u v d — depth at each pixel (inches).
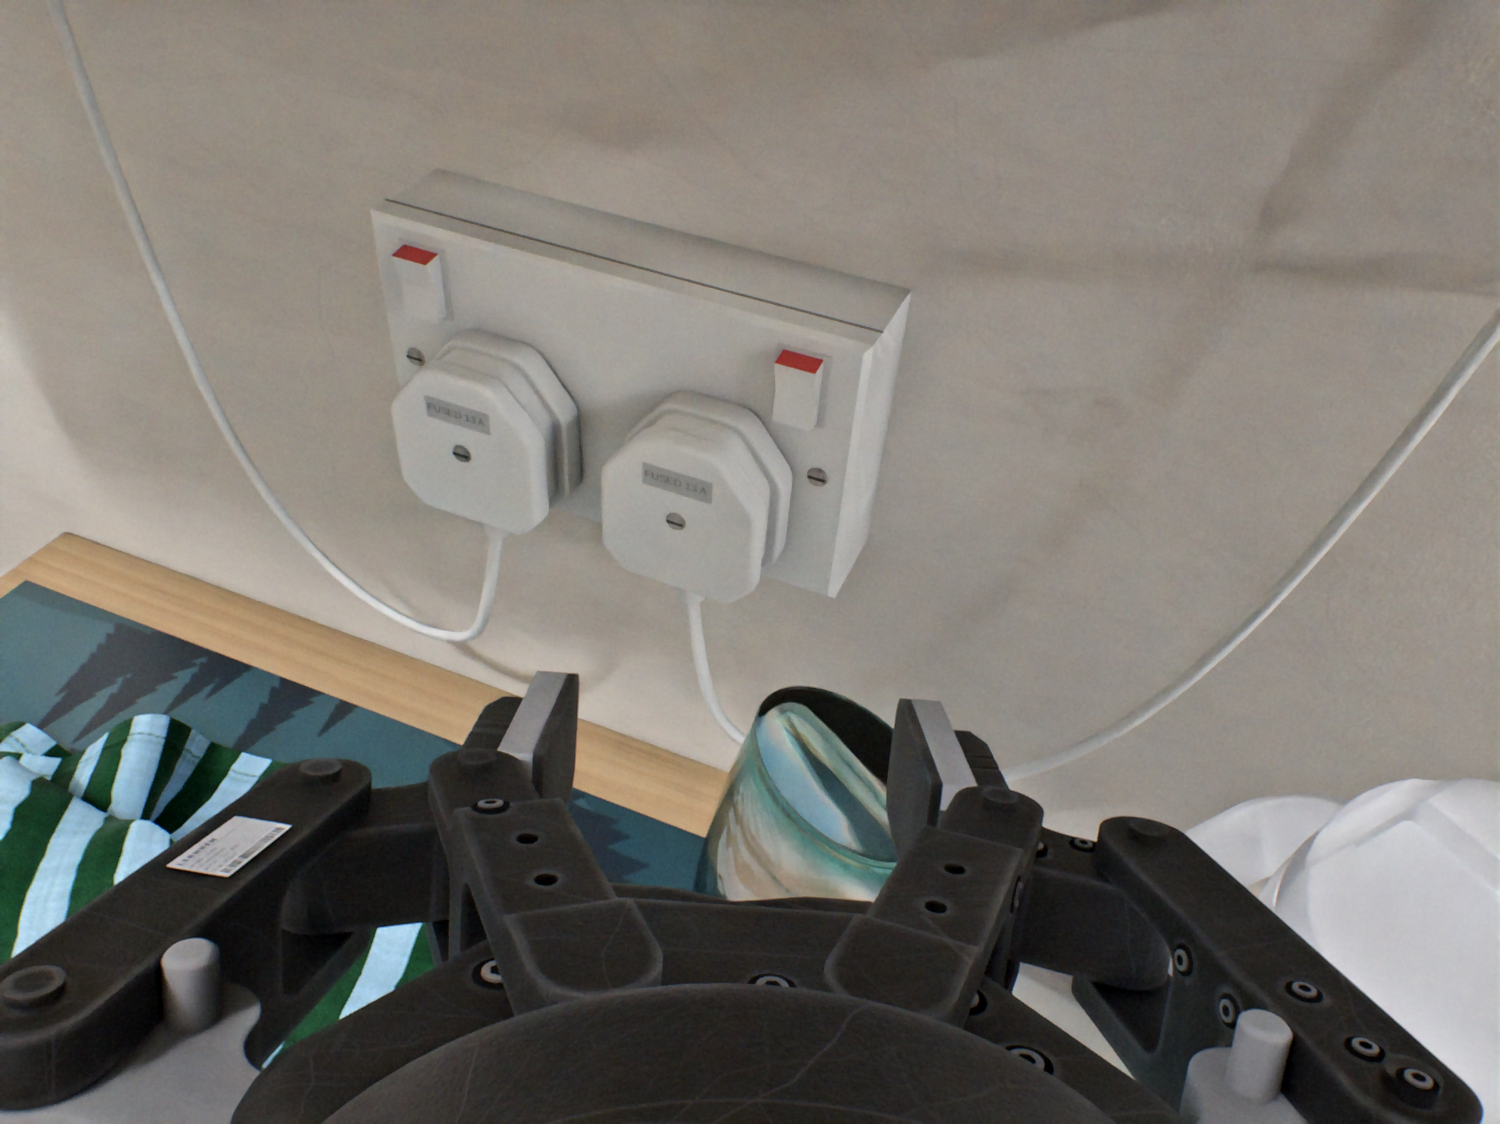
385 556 18.66
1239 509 12.54
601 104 12.47
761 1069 2.57
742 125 12.01
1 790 14.94
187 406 18.22
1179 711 14.52
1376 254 10.52
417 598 19.03
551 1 11.98
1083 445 12.77
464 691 19.43
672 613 16.93
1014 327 12.23
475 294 12.94
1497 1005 5.77
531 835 5.15
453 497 13.63
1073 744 15.53
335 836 5.65
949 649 15.33
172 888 4.86
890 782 8.03
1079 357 12.17
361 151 14.02
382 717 18.86
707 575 12.83
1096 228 11.30
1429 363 10.92
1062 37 10.40
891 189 11.83
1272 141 10.28
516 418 12.59
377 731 18.64
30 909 13.92
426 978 4.51
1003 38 10.59
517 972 4.19
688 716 18.25
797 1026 2.73
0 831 14.51
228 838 5.26
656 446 11.97
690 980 4.61
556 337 12.87
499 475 13.11
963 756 6.99
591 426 13.48
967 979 4.28
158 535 20.74
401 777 18.02
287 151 14.44
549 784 6.81
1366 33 9.55
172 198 15.65
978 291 12.14
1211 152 10.52
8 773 15.22
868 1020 2.80
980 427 13.12
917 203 11.82
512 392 12.72
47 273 17.55
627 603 17.17
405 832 5.92
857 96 11.39
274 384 17.15
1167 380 11.96
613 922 4.35
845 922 5.11
